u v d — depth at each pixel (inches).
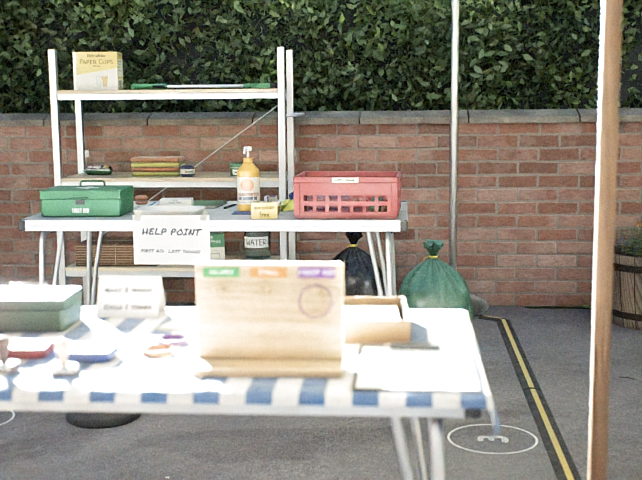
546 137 226.00
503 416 153.64
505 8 238.01
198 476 130.81
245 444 142.48
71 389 72.13
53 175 236.97
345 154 230.32
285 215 160.26
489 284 231.87
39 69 246.93
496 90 240.67
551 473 130.74
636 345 195.53
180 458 137.32
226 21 239.14
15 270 241.10
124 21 248.47
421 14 241.36
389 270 154.96
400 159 229.49
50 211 160.87
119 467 134.30
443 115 227.12
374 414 70.85
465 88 244.39
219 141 232.38
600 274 80.98
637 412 155.10
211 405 71.77
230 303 76.75
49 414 156.90
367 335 83.97
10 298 89.26
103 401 71.56
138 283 95.28
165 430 148.78
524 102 249.12
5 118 235.86
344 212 154.62
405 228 152.40
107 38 242.81
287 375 74.25
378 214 153.99
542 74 241.67
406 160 229.42
